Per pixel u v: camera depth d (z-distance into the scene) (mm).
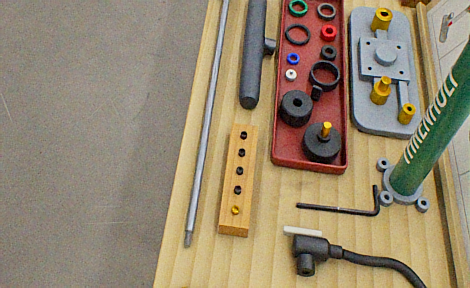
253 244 491
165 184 1512
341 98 595
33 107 1639
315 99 591
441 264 493
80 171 1519
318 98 587
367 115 574
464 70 388
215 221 502
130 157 1557
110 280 1343
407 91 588
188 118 571
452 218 503
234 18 667
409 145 483
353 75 608
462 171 526
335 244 497
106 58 1776
